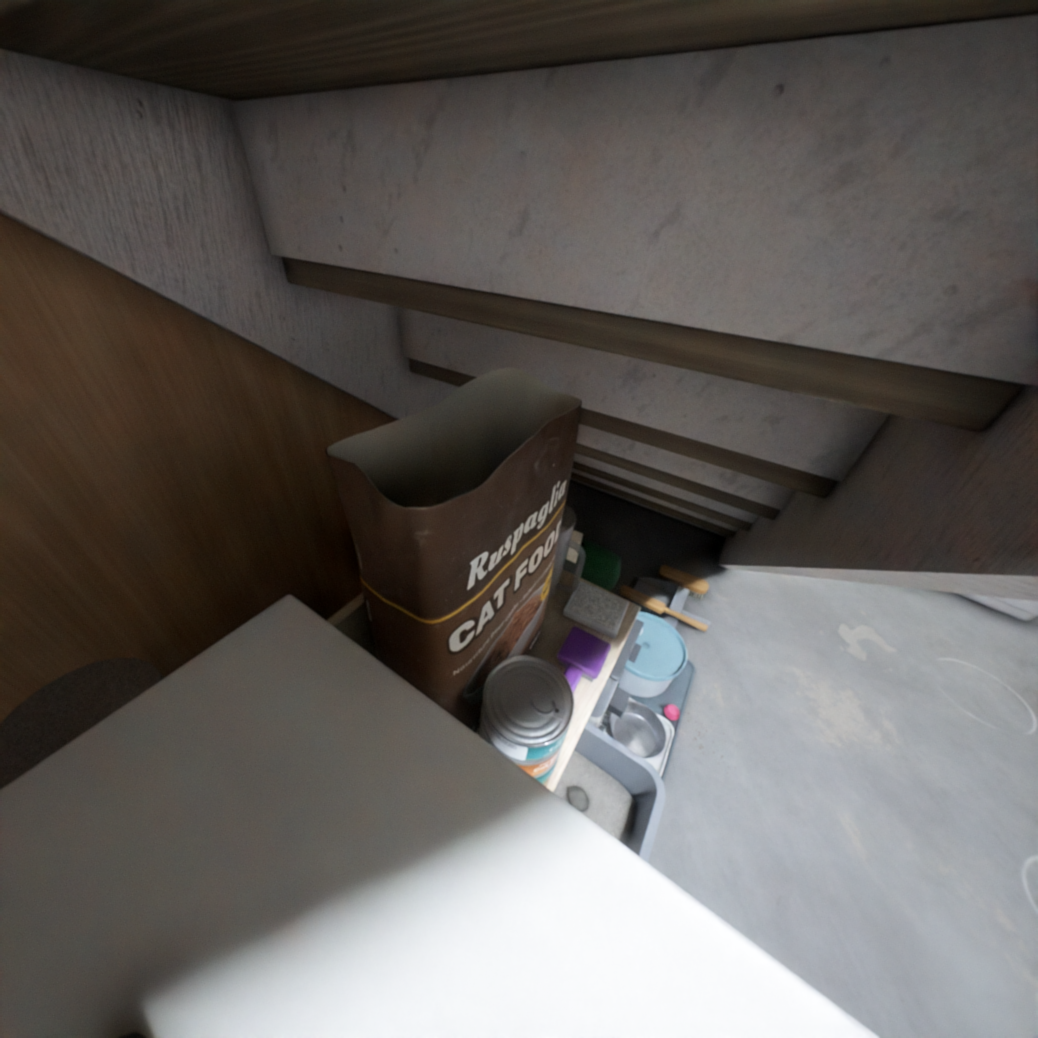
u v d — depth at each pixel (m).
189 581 0.710
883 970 0.721
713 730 1.047
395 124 0.391
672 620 1.265
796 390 0.327
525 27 0.243
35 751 0.398
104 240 0.445
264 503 0.775
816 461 0.540
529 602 0.447
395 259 0.468
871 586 1.503
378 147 0.412
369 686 0.228
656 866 0.821
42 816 0.174
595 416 0.705
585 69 0.293
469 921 0.155
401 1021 0.135
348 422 0.869
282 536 0.838
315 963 0.144
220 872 0.162
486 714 0.349
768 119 0.255
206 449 0.651
